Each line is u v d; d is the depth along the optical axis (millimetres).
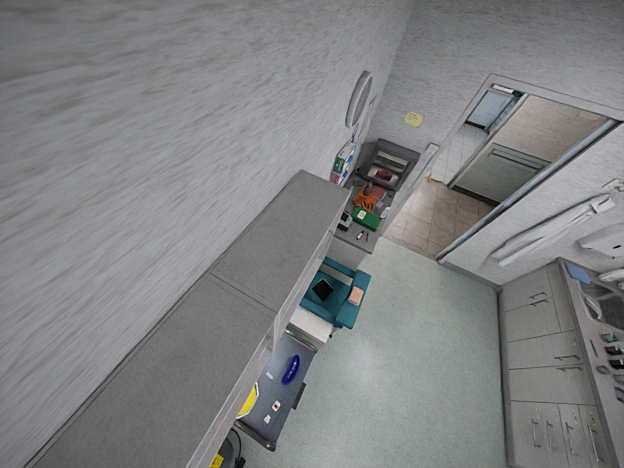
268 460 1781
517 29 1439
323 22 596
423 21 1610
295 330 2397
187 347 513
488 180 3877
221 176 504
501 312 2791
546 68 1494
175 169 383
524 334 2299
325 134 1066
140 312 467
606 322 2079
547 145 3198
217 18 329
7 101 194
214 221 560
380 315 2613
